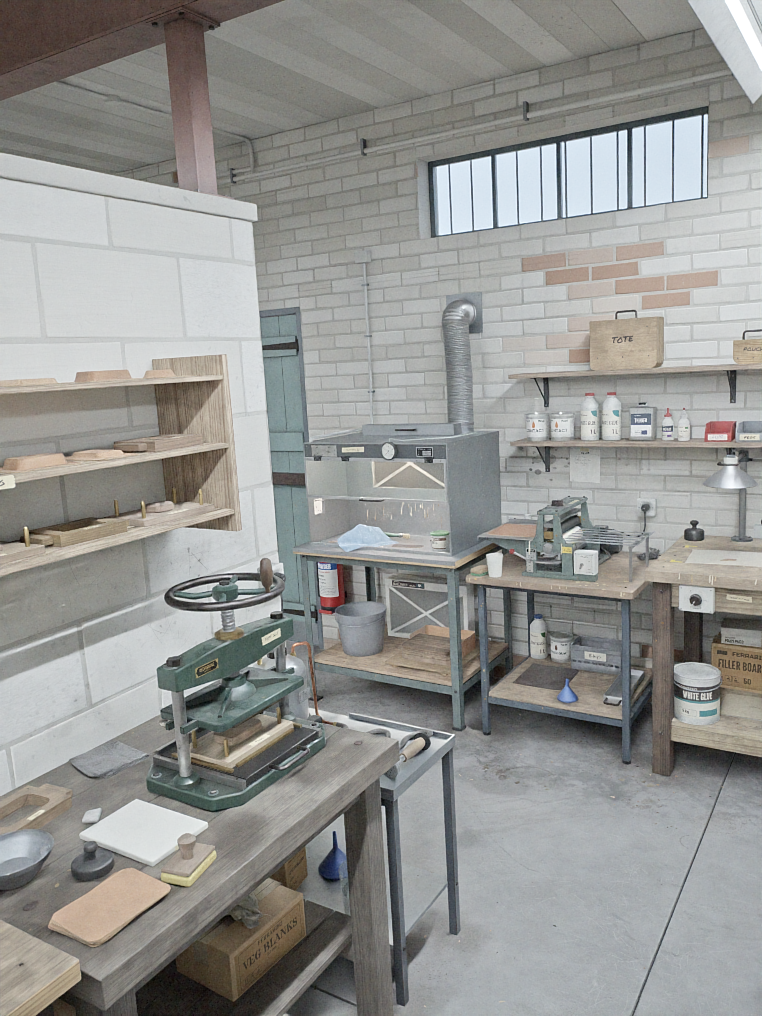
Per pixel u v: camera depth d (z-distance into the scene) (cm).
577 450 399.1
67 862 157.5
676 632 389.6
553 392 400.7
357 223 441.4
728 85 339.2
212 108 408.7
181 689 172.5
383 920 207.4
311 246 459.5
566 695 360.1
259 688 193.0
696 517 375.5
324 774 185.9
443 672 391.5
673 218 359.0
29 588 189.7
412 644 410.2
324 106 415.5
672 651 326.7
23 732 190.0
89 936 134.0
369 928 204.1
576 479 401.9
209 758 182.5
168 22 229.3
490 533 372.4
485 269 408.0
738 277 349.6
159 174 508.7
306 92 392.5
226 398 206.4
